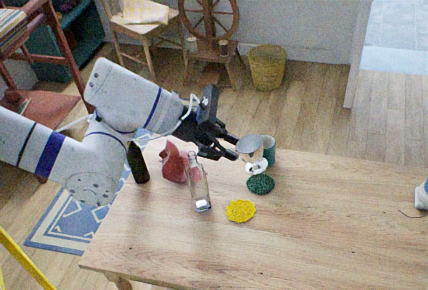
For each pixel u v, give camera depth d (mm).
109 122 873
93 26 3450
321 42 3147
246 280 1208
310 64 3257
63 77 3161
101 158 836
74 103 2732
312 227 1321
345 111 2873
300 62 3280
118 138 894
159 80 3184
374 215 1344
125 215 1377
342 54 3185
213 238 1307
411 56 3274
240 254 1265
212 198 1413
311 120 2823
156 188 1450
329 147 2648
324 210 1364
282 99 2983
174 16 2865
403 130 2728
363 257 1245
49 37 2887
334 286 1186
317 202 1386
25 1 2704
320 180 1449
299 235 1303
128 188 1455
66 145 801
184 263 1251
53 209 2384
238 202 1390
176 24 2940
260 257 1256
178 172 1488
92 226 2296
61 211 2372
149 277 1225
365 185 1428
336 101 2948
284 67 2977
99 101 827
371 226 1317
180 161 1477
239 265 1241
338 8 2920
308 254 1258
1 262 2171
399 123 2774
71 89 3146
